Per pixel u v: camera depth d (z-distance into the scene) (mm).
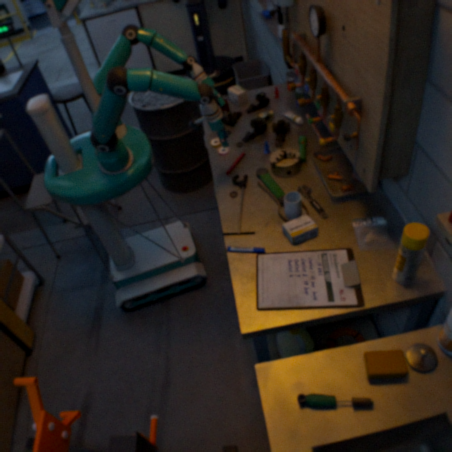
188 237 2381
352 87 1160
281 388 999
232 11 4049
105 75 1757
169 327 2221
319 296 1161
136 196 3101
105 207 2022
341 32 1138
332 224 1357
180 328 2204
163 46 1739
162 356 2104
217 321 2196
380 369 957
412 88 992
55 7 1323
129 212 2978
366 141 1145
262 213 1450
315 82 1428
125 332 2246
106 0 3958
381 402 935
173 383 1991
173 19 4026
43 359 2206
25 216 3151
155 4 3889
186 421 1852
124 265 2260
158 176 3241
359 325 1849
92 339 2249
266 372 1034
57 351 2229
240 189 1567
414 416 897
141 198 3074
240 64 3430
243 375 1961
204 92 1333
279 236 1357
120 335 2237
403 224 1307
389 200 1393
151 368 2067
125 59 1754
